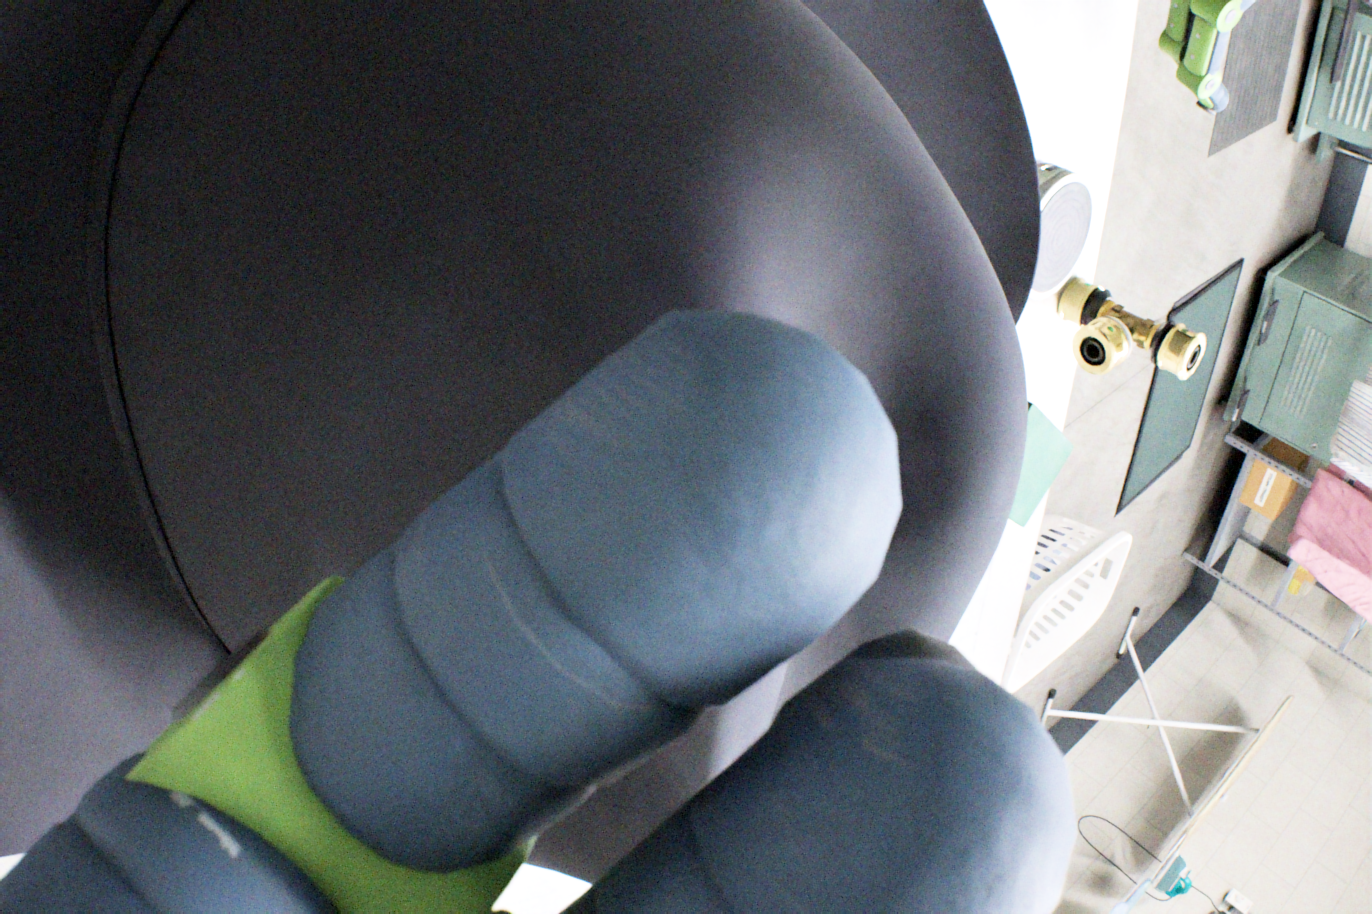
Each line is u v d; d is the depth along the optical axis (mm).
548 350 110
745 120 117
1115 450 3156
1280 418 3556
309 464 124
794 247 120
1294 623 4185
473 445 120
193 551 166
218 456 136
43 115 142
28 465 162
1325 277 3287
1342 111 2719
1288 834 3906
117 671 200
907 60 255
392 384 116
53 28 137
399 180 112
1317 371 3324
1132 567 4049
